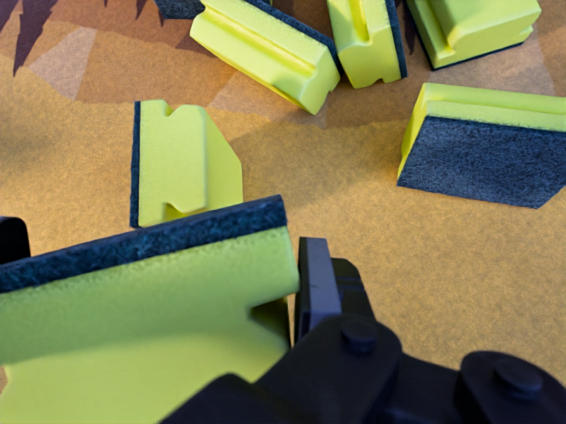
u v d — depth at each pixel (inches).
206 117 7.80
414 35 11.54
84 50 12.86
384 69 10.48
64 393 2.75
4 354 2.74
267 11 9.10
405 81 11.27
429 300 9.96
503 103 8.44
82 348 2.73
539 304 9.55
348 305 2.70
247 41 9.60
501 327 9.60
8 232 3.61
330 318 2.17
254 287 2.70
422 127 8.20
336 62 10.01
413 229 10.38
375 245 10.41
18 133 12.45
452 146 8.52
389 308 10.04
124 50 12.68
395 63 10.25
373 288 10.19
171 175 7.48
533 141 7.86
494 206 10.22
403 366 2.10
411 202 10.52
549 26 11.08
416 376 2.02
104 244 2.69
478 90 8.71
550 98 8.47
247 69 9.67
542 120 7.87
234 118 11.69
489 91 8.68
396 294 10.09
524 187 9.23
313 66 9.02
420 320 9.89
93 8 13.18
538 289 9.61
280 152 11.24
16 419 2.76
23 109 12.60
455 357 9.61
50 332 2.73
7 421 2.76
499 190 9.54
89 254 2.69
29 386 2.75
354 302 2.74
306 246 3.33
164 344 2.73
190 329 2.72
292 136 11.31
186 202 7.32
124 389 2.74
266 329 2.76
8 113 12.66
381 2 8.82
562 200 10.04
